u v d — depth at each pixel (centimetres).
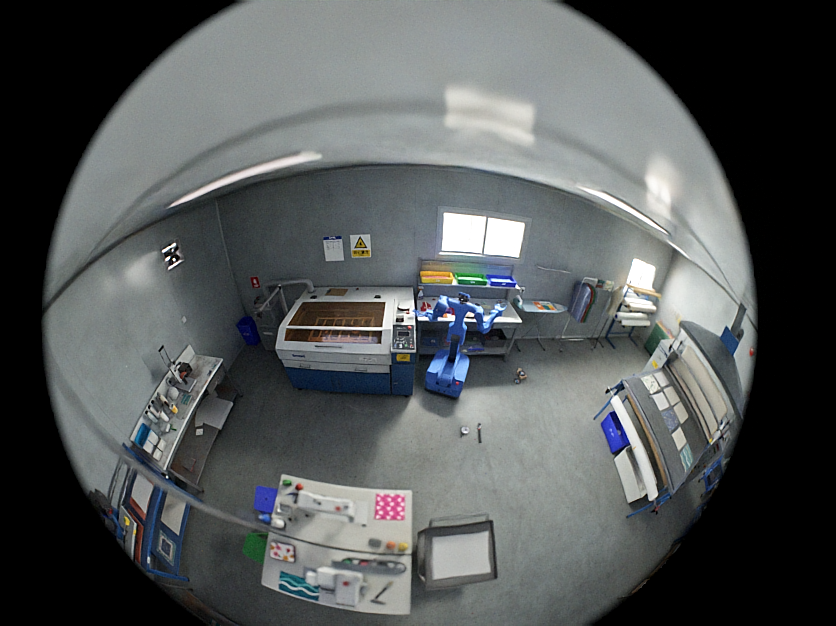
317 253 332.2
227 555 96.6
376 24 6.9
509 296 367.1
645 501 97.7
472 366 361.1
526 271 338.2
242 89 13.2
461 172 258.4
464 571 82.3
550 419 264.8
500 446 243.5
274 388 316.0
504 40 7.0
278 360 366.2
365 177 267.1
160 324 184.5
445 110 34.8
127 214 37.8
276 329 349.9
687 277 207.2
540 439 242.0
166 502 102.0
